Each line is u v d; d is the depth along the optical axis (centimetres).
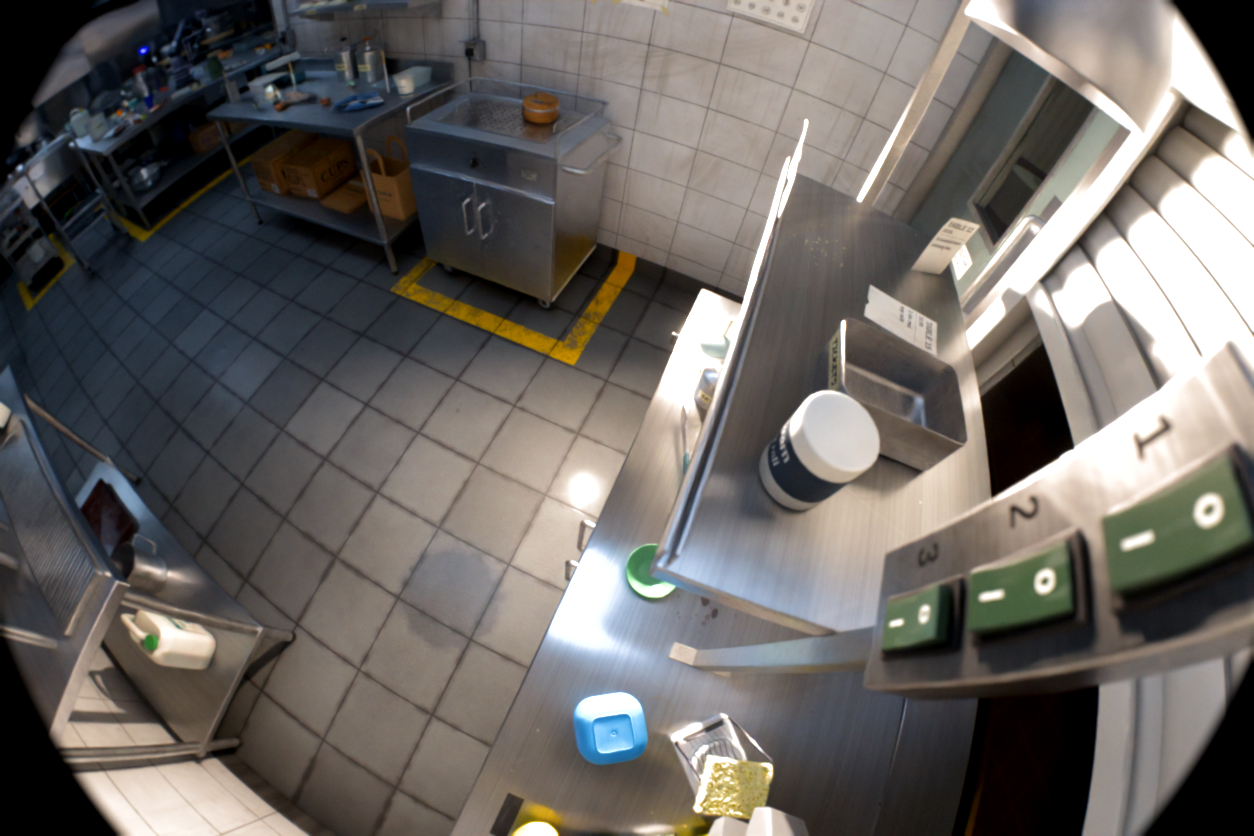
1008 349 65.7
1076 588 8.4
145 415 142.9
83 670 35.8
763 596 29.2
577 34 145.8
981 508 14.8
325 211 203.1
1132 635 6.0
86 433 127.5
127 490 103.9
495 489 161.0
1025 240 74.1
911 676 14.2
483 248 185.1
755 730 52.8
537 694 52.4
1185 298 25.2
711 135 164.9
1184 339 24.9
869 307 49.6
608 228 224.0
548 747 48.5
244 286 195.7
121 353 156.2
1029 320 61.1
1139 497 7.3
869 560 31.7
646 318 220.7
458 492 157.8
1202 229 22.6
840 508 34.0
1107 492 8.8
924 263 56.1
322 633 119.5
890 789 47.2
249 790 75.3
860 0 101.0
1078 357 41.4
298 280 203.3
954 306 54.6
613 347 207.1
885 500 35.0
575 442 177.2
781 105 143.7
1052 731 110.0
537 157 141.4
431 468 161.0
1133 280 33.3
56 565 40.5
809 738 52.4
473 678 123.1
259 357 173.3
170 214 225.5
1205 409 5.7
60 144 171.1
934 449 33.9
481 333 200.4
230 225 223.4
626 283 233.1
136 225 215.2
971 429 41.5
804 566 30.8
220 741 79.7
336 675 113.0
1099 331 38.1
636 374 200.4
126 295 177.7
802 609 28.9
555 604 141.6
